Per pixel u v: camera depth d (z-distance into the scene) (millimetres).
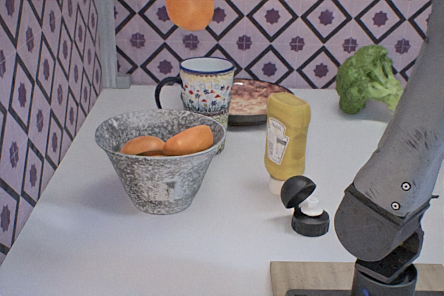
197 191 825
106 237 764
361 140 1078
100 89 1284
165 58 1313
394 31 1289
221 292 666
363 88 1121
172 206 807
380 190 520
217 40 1296
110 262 714
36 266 703
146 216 814
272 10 1268
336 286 659
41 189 862
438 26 441
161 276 691
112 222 798
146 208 812
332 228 797
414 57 1315
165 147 779
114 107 1204
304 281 666
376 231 541
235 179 923
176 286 674
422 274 683
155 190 776
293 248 751
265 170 955
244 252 740
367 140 1079
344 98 1160
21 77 765
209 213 826
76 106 1068
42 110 860
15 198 751
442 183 928
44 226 784
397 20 1279
